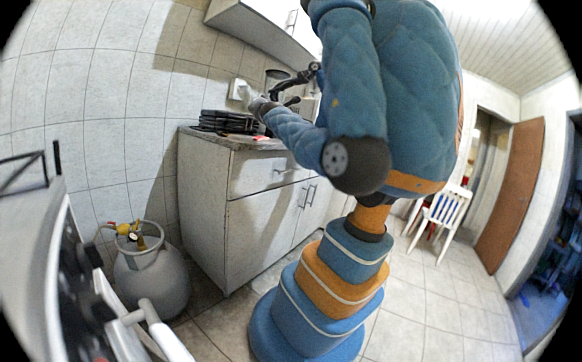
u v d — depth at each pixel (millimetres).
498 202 1233
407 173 223
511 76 601
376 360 492
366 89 176
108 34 280
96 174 469
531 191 559
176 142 771
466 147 1590
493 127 1671
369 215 410
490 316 445
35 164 189
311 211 1224
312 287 460
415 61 167
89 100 350
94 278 116
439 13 126
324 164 215
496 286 728
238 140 529
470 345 328
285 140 323
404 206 2311
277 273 1087
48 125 215
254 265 836
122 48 368
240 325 670
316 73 617
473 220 2174
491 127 1751
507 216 953
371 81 174
